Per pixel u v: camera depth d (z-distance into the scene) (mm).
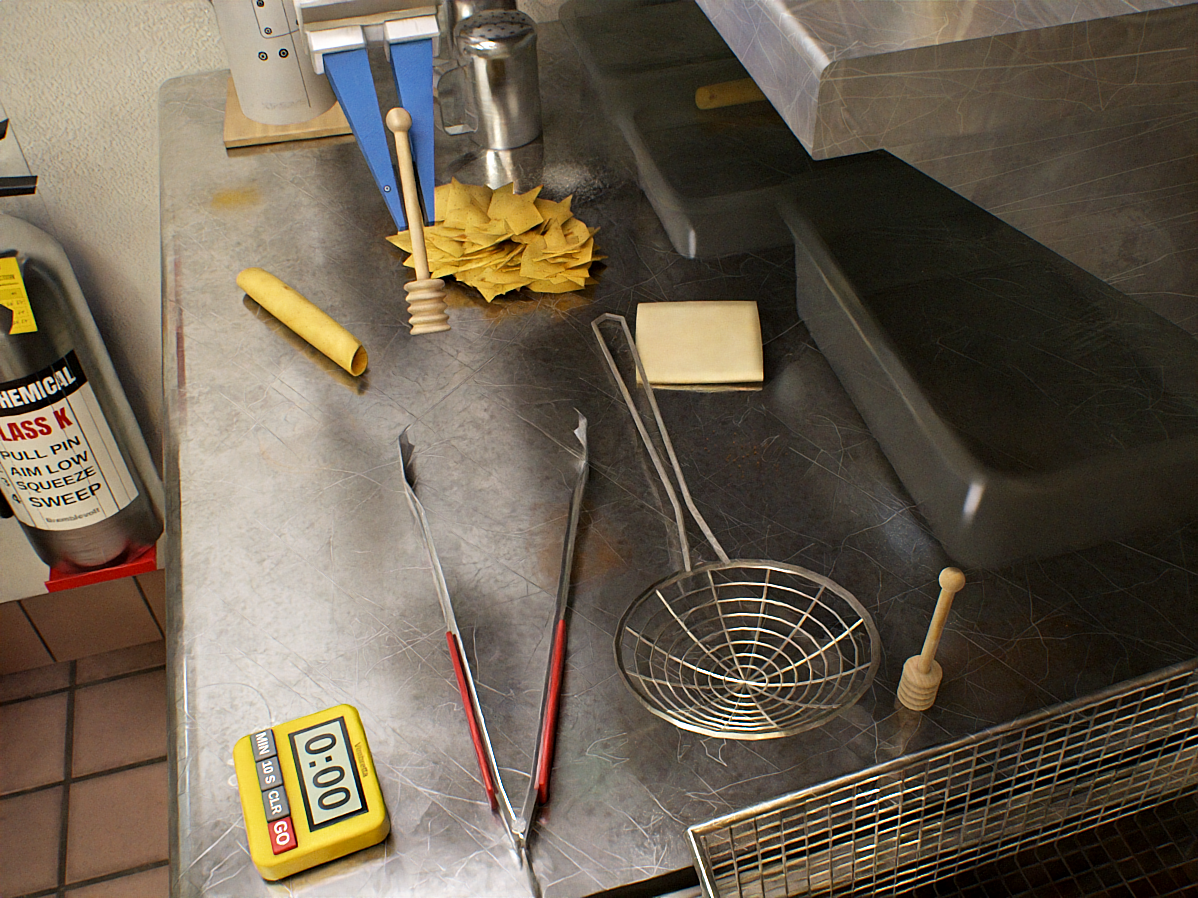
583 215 993
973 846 601
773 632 679
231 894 589
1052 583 710
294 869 590
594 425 816
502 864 596
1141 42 339
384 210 1006
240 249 972
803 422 813
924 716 649
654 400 812
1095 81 344
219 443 813
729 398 831
